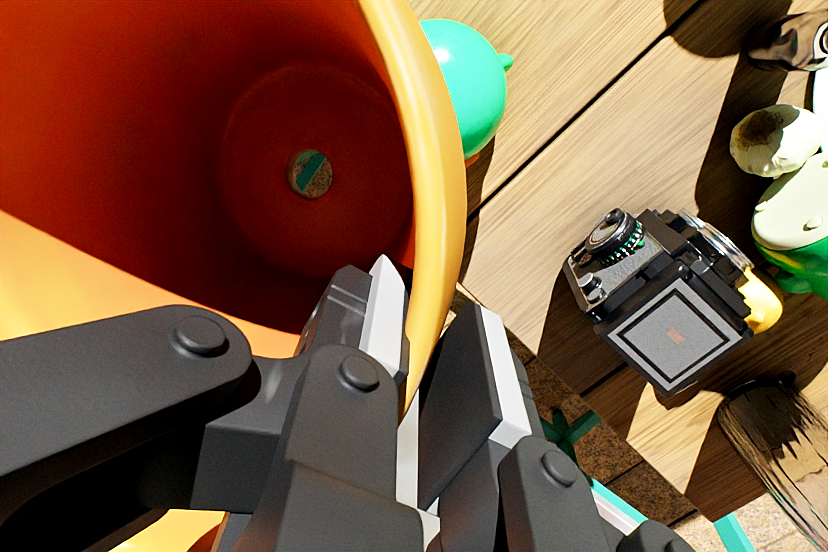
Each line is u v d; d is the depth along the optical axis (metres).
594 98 0.467
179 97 0.182
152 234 0.185
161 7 0.146
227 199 0.214
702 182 0.463
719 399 0.532
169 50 0.164
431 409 0.099
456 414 0.088
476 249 0.507
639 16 0.425
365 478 0.053
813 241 0.377
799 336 0.500
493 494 0.070
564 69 0.444
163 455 0.055
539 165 0.474
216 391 0.053
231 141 0.208
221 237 0.208
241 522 0.064
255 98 0.202
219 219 0.211
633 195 0.473
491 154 0.475
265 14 0.155
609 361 0.531
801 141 0.394
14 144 0.145
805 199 0.397
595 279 0.403
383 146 0.195
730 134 0.447
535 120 0.461
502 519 0.069
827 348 0.501
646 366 0.374
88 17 0.138
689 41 0.427
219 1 0.148
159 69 0.168
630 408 0.547
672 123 0.449
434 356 0.112
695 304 0.354
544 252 0.501
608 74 0.442
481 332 0.097
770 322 0.421
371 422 0.060
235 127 0.207
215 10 0.153
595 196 0.477
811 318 0.493
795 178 0.416
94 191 0.168
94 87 0.156
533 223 0.492
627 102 0.448
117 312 0.162
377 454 0.056
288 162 0.204
